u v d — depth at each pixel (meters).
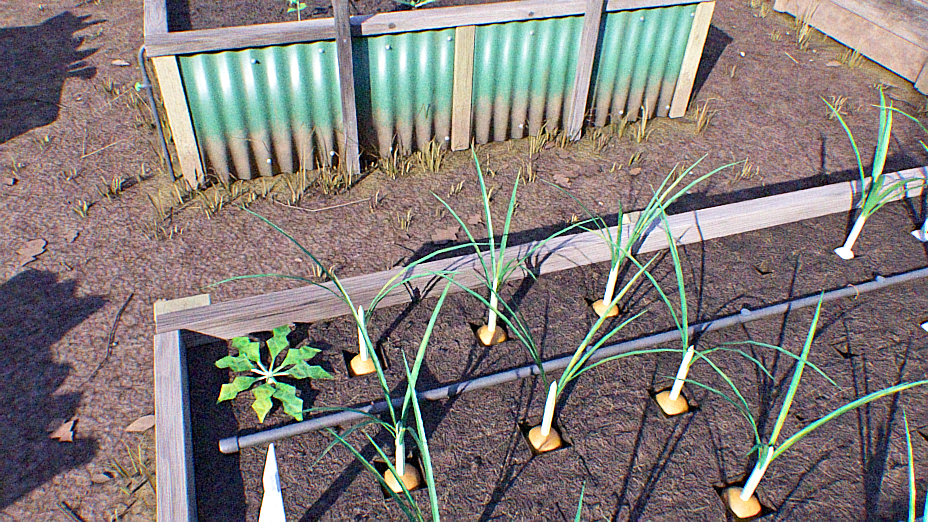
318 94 2.184
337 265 1.992
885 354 1.186
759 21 3.532
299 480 0.960
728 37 3.361
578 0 2.268
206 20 2.156
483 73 2.332
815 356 1.174
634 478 0.982
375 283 1.200
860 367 1.160
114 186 2.214
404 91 2.272
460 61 2.258
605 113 2.600
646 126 2.669
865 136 2.671
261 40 1.994
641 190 2.340
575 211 2.232
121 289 1.885
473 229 2.143
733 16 3.573
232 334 1.154
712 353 1.169
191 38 1.936
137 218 2.125
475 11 2.163
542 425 1.020
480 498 0.952
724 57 3.184
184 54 1.979
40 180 2.256
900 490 0.986
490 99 2.395
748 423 1.064
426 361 1.133
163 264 1.969
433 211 2.206
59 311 1.814
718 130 2.667
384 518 0.923
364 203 2.225
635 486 0.972
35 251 1.985
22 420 1.555
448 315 1.217
